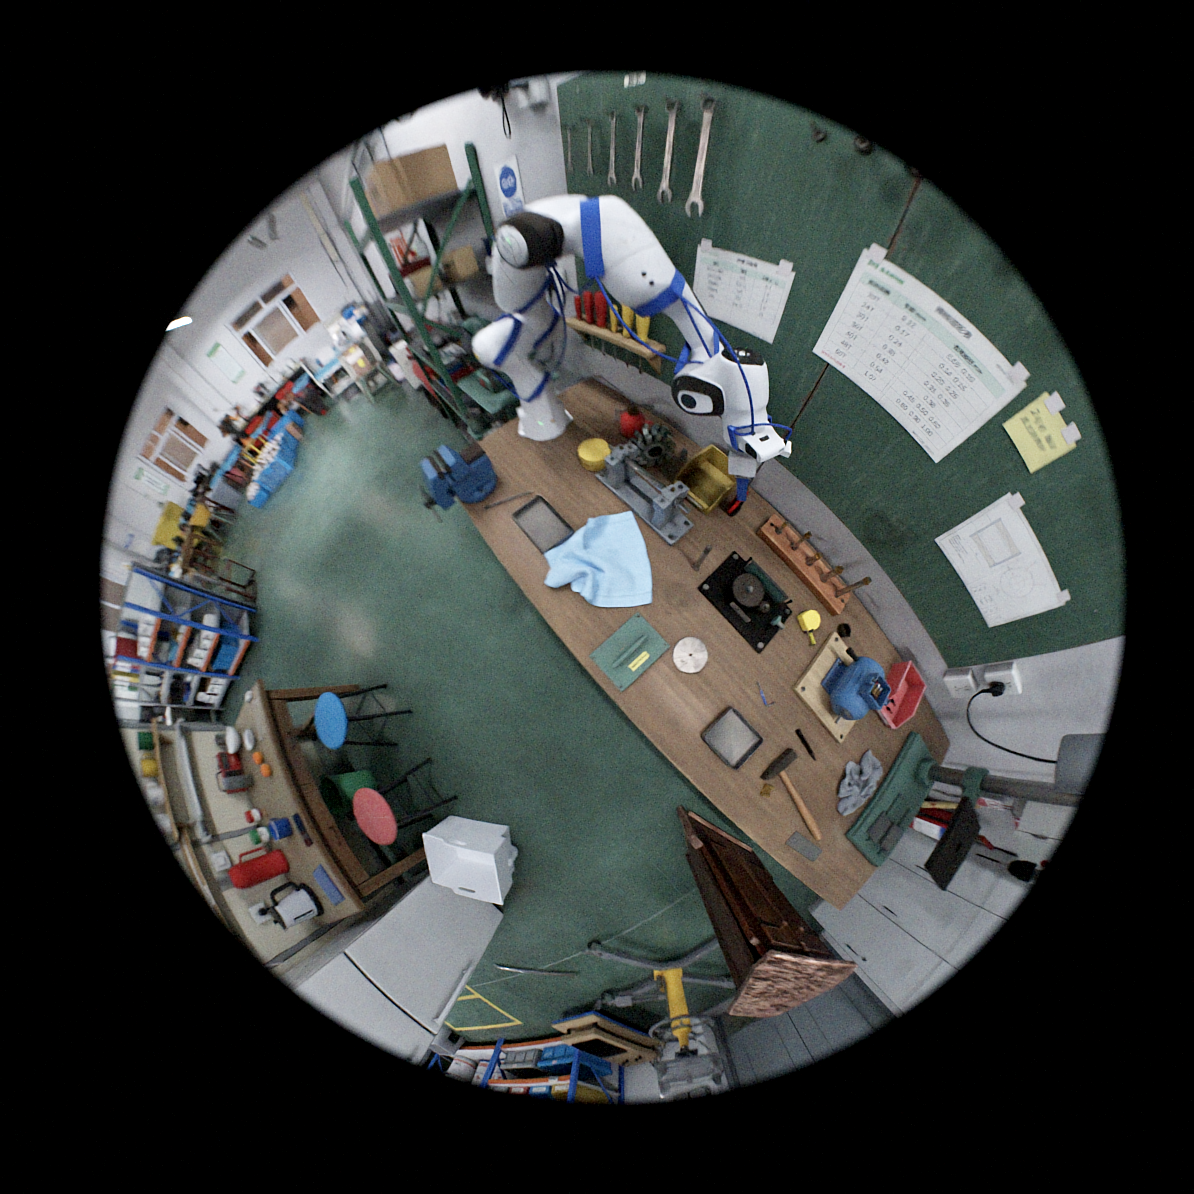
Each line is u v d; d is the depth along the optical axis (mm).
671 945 824
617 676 586
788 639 602
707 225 234
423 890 696
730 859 760
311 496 1918
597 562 630
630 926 895
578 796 1182
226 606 1182
